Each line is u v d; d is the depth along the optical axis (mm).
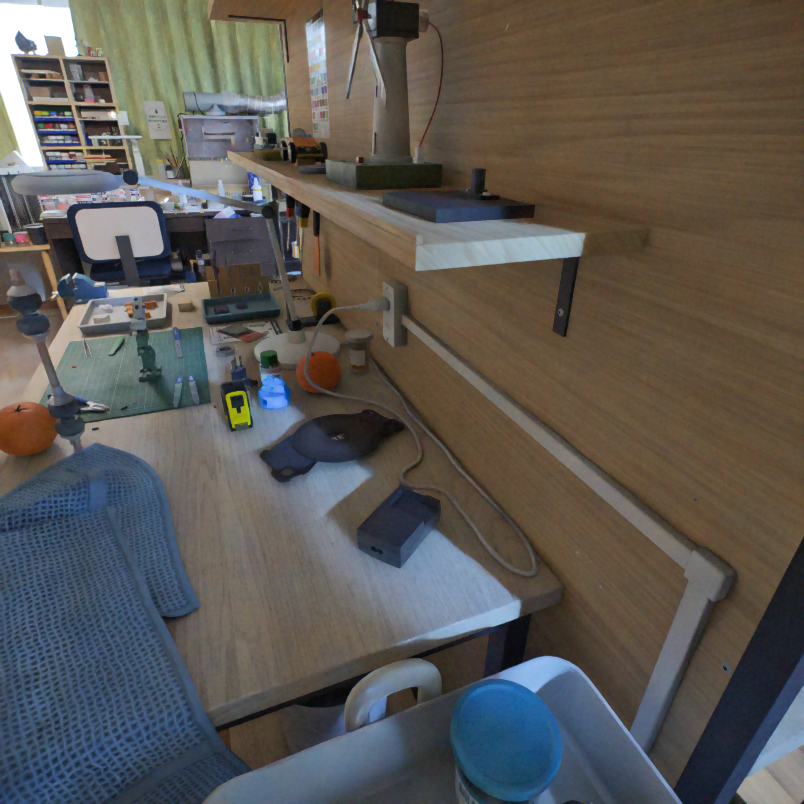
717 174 288
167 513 584
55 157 2851
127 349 1015
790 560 286
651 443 367
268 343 1007
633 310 362
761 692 316
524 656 607
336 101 932
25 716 379
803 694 404
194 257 3532
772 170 261
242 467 668
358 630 452
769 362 279
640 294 353
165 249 2742
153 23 2991
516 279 491
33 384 879
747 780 984
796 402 269
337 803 384
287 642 441
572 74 378
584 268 401
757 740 334
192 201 3004
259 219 2884
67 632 442
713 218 295
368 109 786
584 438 436
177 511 591
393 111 554
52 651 427
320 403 825
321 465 673
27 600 465
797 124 247
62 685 403
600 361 402
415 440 724
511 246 305
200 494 618
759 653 313
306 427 735
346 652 433
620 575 422
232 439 728
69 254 2974
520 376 513
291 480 644
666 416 350
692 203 305
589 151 375
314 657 429
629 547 407
